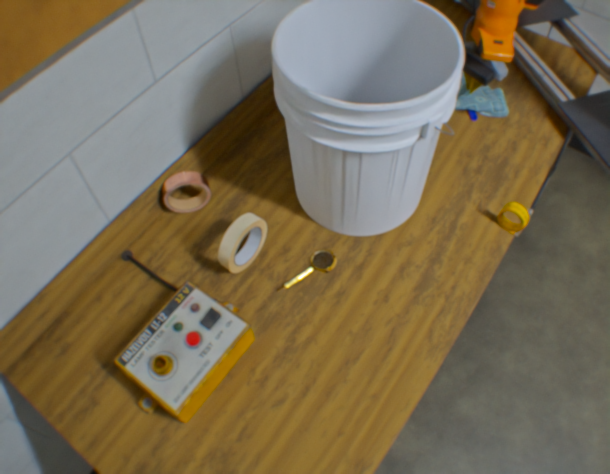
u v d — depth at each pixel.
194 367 0.807
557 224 1.921
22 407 0.995
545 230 1.908
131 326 0.915
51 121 0.750
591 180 2.039
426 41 0.893
